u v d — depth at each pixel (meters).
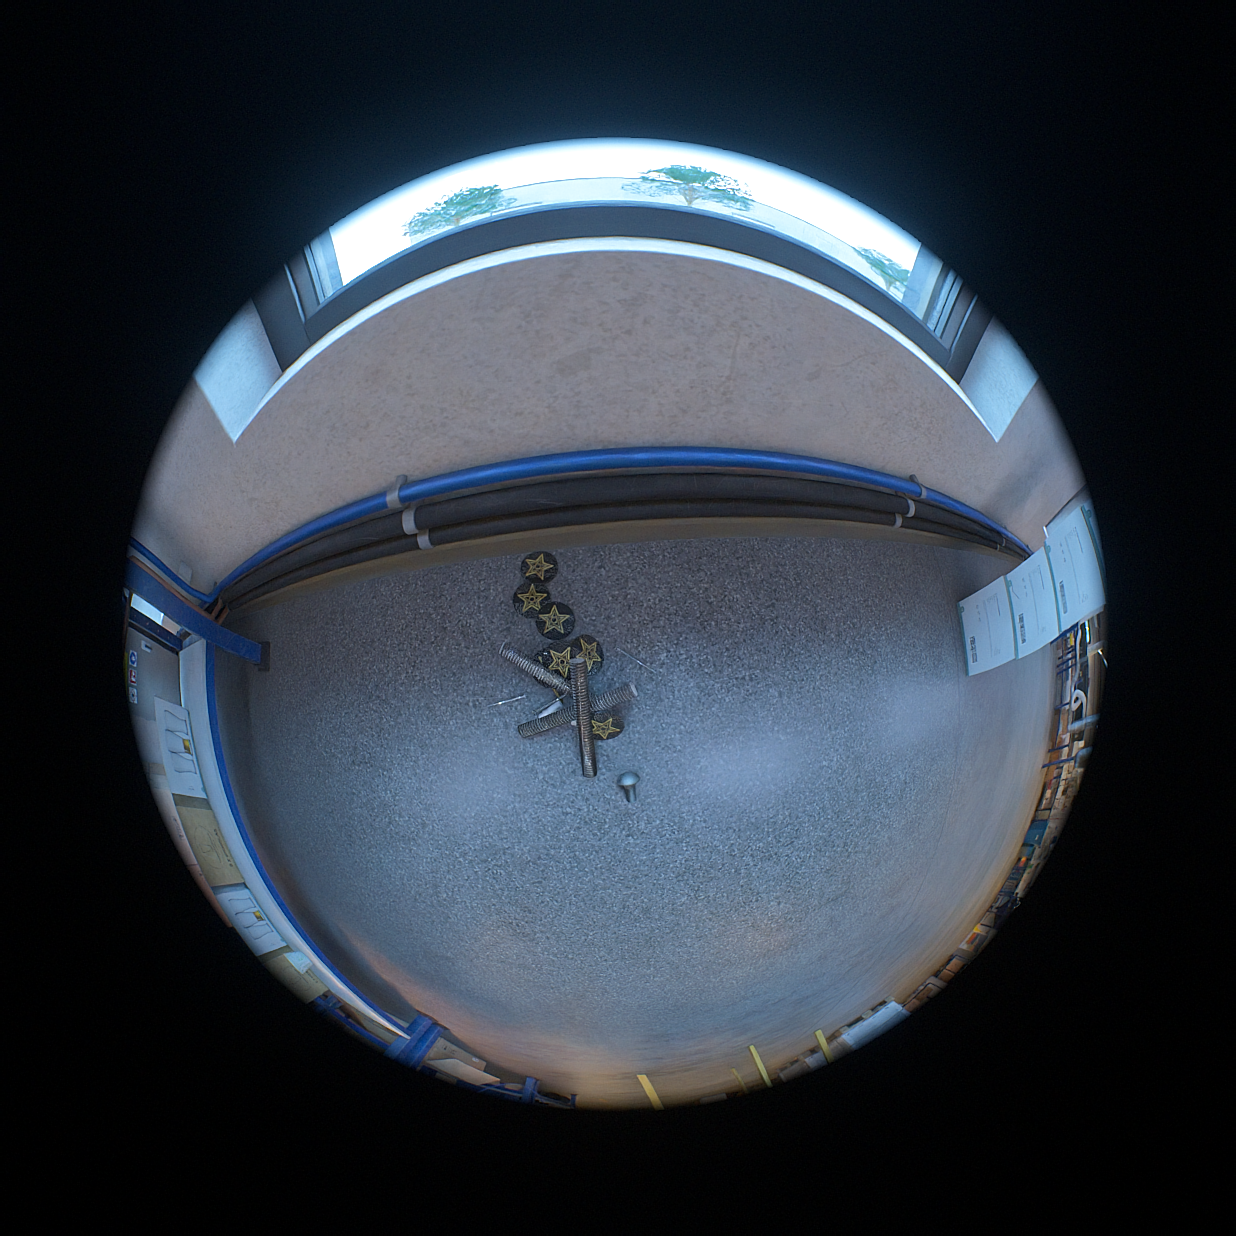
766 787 0.489
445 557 0.541
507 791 0.485
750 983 0.354
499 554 0.562
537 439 0.336
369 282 0.087
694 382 0.270
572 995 0.359
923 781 0.473
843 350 0.185
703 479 0.381
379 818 0.458
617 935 0.421
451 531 0.415
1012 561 0.632
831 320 0.149
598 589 0.559
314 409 0.175
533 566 0.556
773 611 0.555
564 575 0.563
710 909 0.434
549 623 0.535
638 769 0.498
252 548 0.322
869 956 0.292
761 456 0.339
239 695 0.481
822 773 0.492
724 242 0.135
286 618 0.540
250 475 0.181
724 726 0.513
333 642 0.531
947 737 0.493
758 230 0.085
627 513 0.425
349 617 0.543
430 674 0.524
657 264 0.130
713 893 0.443
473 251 0.127
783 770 0.495
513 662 0.531
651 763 0.500
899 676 0.530
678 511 0.428
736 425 0.330
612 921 0.430
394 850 0.443
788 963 0.366
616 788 0.491
